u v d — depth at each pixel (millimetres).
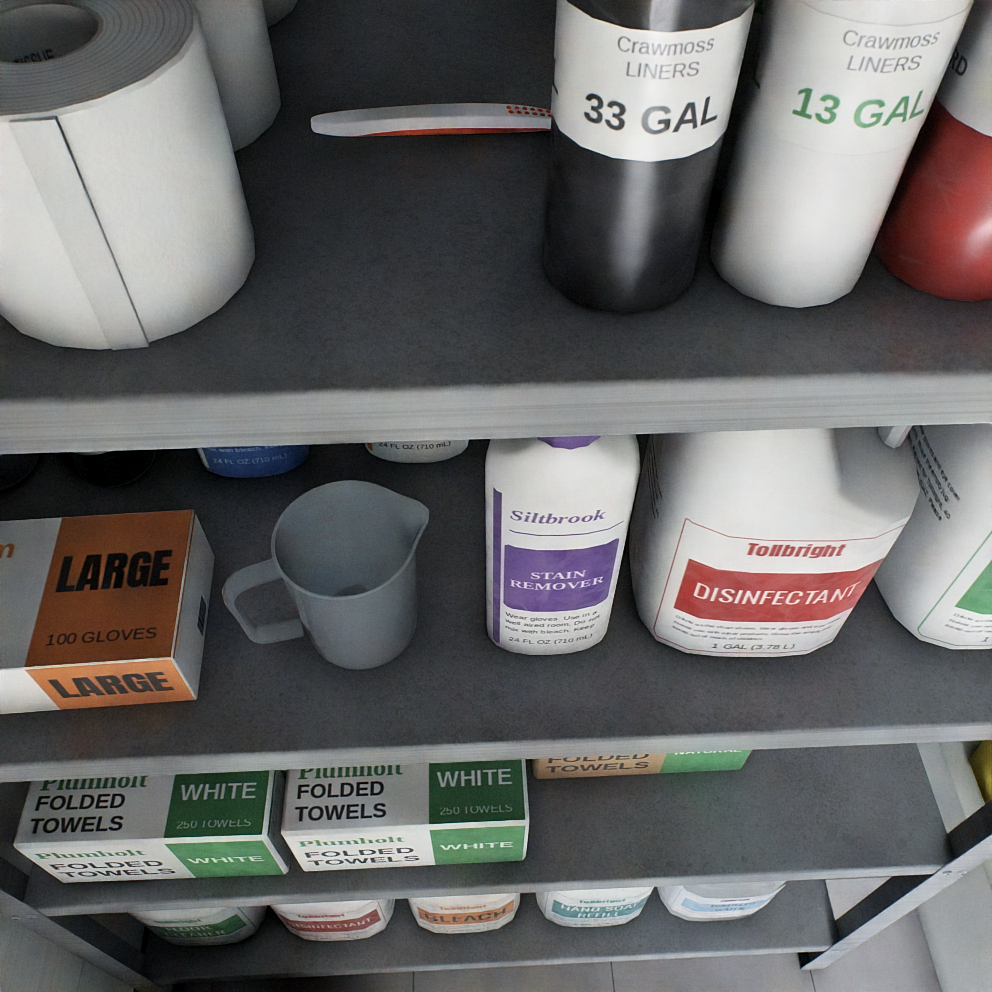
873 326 379
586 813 993
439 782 886
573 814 992
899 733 661
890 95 310
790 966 1411
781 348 371
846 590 609
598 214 346
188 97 322
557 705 662
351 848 897
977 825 924
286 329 376
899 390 368
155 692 648
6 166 301
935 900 1396
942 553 626
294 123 468
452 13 540
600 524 552
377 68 502
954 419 384
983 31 320
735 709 661
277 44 517
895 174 343
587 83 310
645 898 1214
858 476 561
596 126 320
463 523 759
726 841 976
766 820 990
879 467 571
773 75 322
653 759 982
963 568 616
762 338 374
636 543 694
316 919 1175
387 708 660
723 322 380
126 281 345
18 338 372
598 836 978
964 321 381
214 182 350
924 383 366
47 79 302
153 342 371
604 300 377
